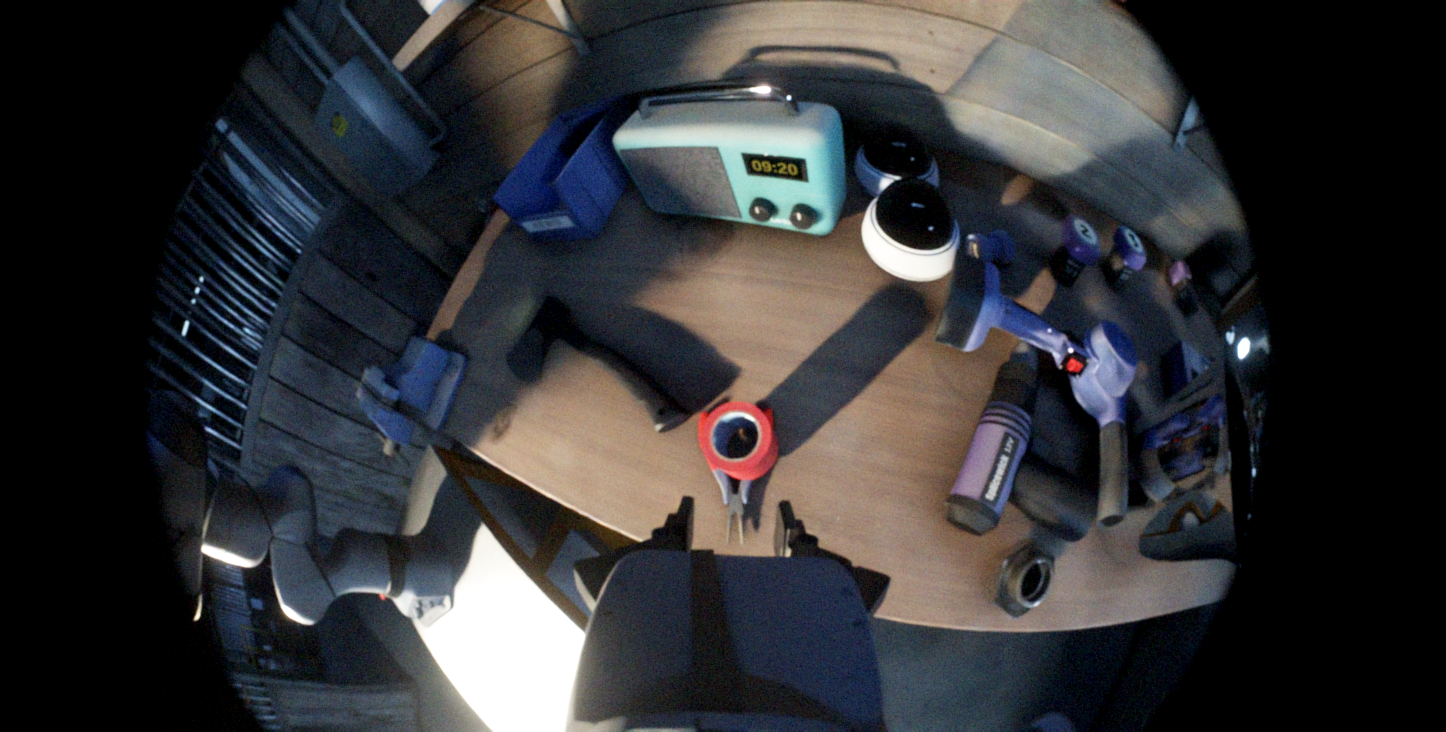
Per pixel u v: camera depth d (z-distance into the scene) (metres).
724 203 0.410
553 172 0.573
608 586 0.123
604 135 0.477
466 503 0.565
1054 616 0.187
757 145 0.310
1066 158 0.279
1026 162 0.344
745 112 0.315
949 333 0.283
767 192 0.366
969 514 0.230
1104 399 0.197
